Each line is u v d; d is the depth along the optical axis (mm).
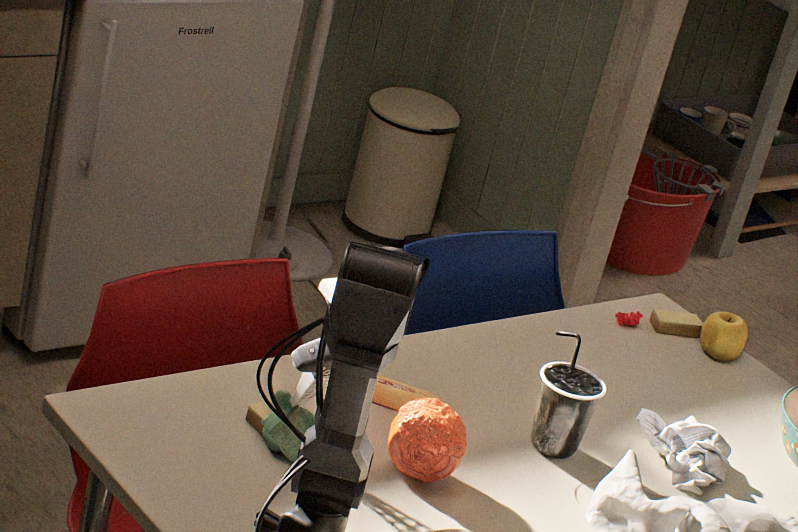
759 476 2548
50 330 3715
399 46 4758
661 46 4317
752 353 4661
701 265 5109
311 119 4690
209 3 3552
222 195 3828
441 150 4625
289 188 4416
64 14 3444
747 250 5296
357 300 1804
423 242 2844
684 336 2907
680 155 5305
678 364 2809
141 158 3639
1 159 3451
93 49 3433
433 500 2284
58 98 3517
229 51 3644
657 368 2778
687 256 5037
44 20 3356
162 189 3715
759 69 5819
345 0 4559
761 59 5799
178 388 2380
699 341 2903
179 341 2611
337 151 4807
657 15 4249
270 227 4575
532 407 2569
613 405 2634
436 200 4733
